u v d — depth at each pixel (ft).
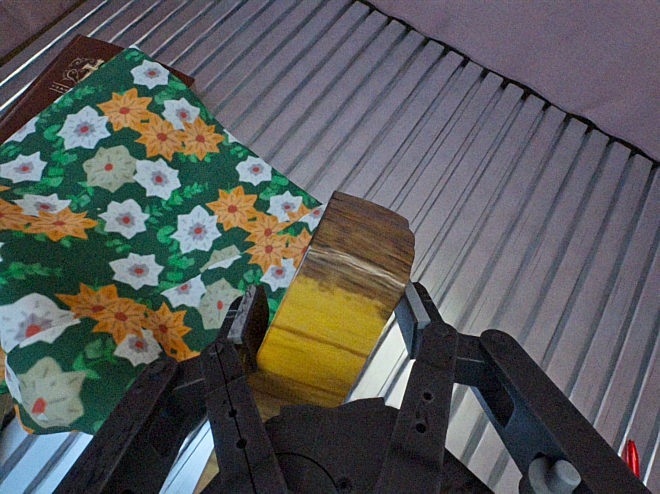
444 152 1.140
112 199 0.929
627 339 0.975
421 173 1.114
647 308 1.006
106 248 0.875
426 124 1.171
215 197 1.033
